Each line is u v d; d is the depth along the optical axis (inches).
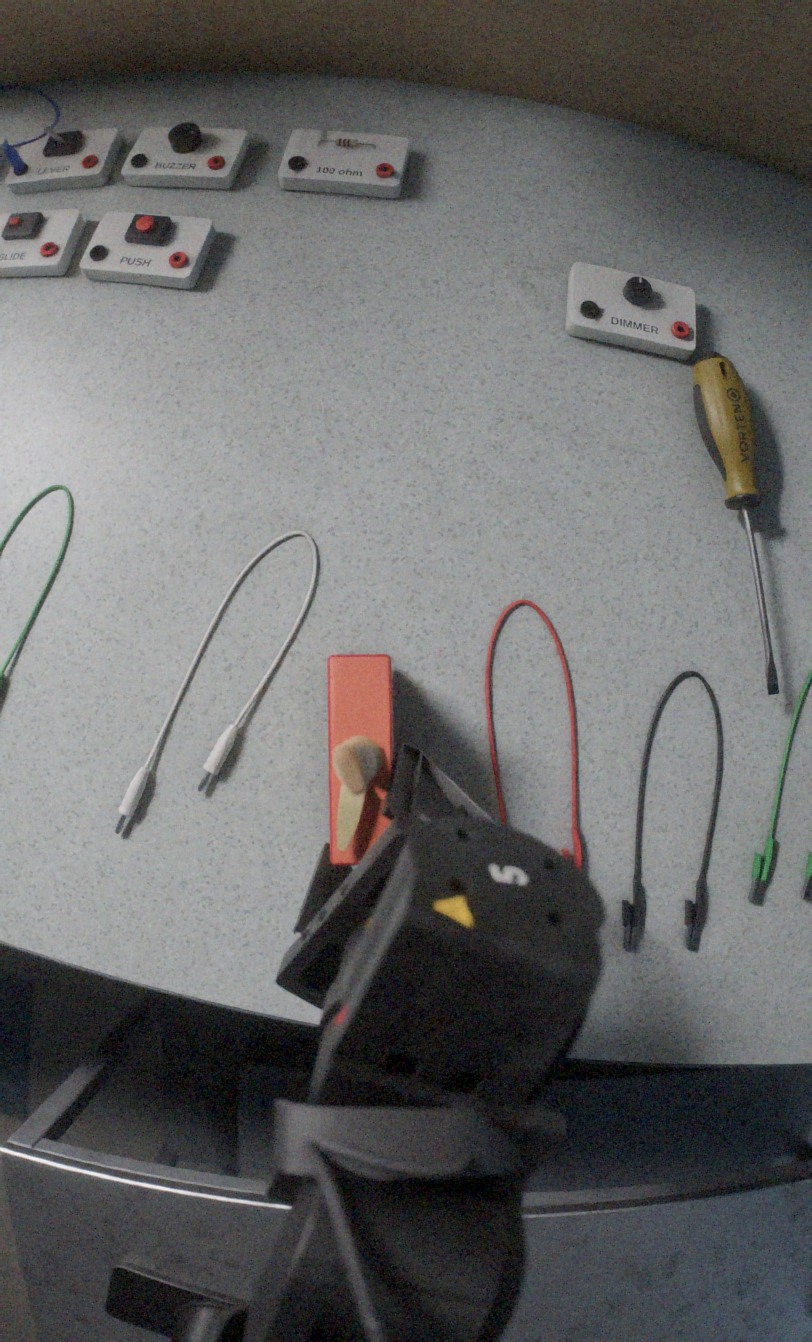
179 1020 37.67
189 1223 18.74
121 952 17.30
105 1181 18.85
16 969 46.21
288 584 18.03
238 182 19.03
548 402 18.41
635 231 18.88
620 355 18.53
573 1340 18.23
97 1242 18.62
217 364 18.51
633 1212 18.74
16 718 17.78
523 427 18.35
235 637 17.93
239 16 16.88
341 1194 6.15
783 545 18.11
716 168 19.15
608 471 18.26
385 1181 6.71
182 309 18.66
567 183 19.02
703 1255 18.51
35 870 17.46
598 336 18.25
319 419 18.37
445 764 17.68
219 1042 37.57
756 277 18.79
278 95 19.36
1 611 18.00
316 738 17.74
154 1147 45.12
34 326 18.67
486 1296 5.61
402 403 18.40
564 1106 33.41
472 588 18.02
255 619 17.96
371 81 19.40
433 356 18.51
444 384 18.44
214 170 18.37
